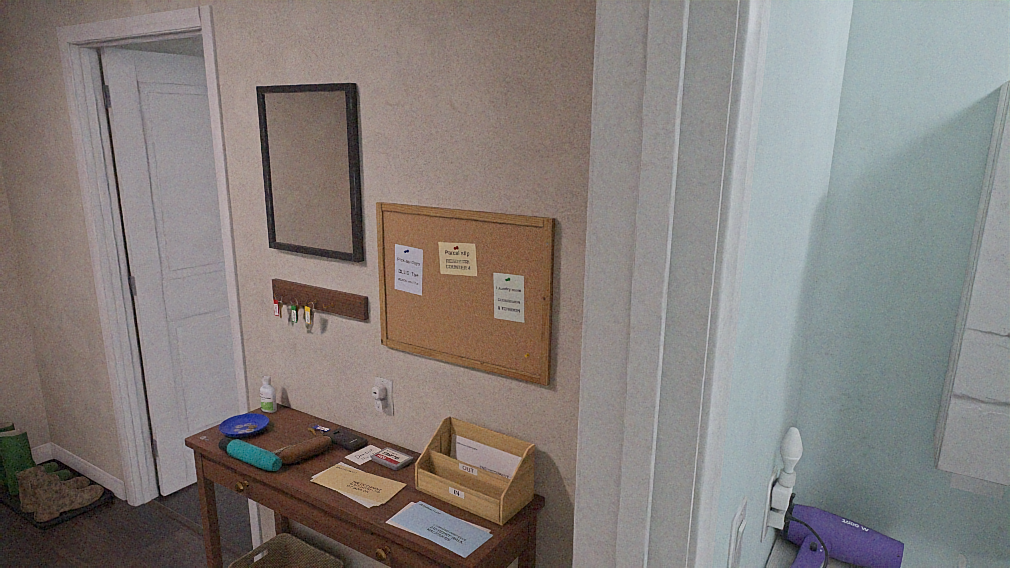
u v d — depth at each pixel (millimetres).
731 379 642
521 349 1638
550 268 1537
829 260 1223
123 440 2957
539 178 1524
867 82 1132
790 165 826
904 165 1128
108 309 2799
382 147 1767
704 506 641
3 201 3110
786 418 1165
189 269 3039
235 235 2204
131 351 2908
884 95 1123
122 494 3074
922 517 1226
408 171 1735
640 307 604
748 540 984
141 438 2994
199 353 3140
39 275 3103
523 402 1684
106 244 2752
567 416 1618
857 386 1241
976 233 1028
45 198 2907
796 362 1171
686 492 630
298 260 2053
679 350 604
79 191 2726
